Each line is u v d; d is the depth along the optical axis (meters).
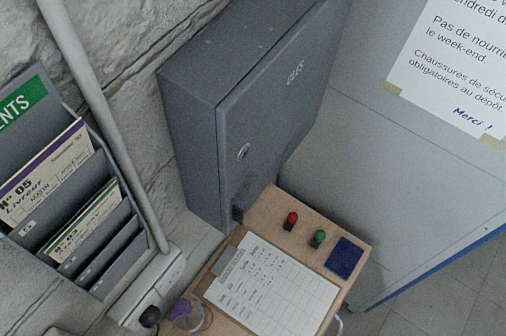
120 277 0.606
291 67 0.497
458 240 0.960
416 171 0.870
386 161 0.905
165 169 0.572
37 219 0.337
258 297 1.051
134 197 0.513
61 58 0.312
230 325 1.021
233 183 0.558
